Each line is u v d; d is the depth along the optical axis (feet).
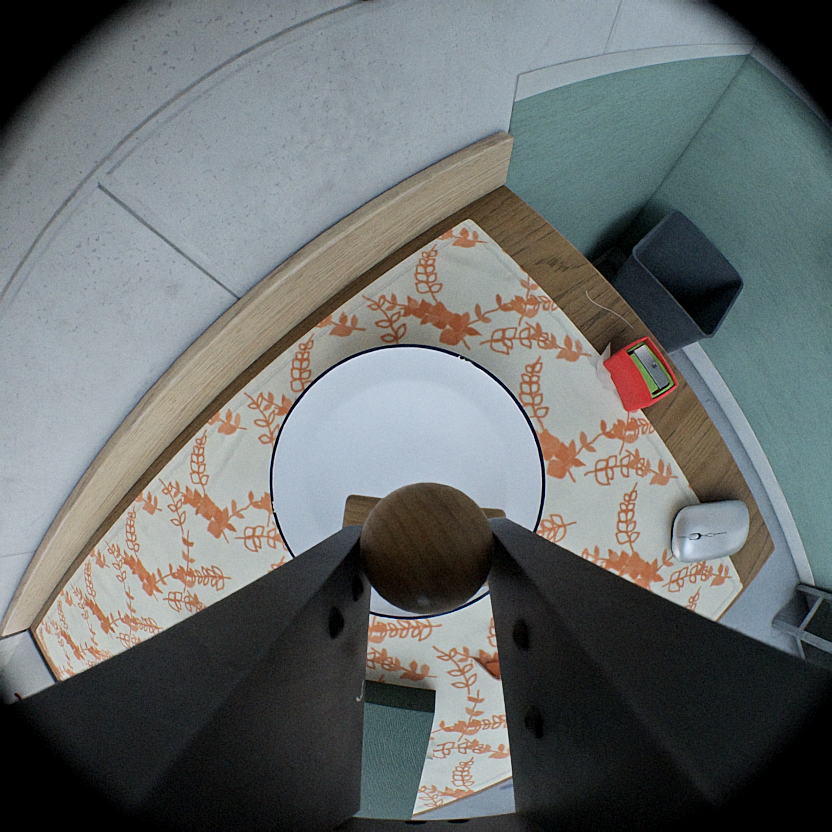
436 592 0.202
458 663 0.858
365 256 0.959
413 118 0.643
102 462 0.791
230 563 0.944
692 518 0.793
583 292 0.978
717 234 2.290
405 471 0.910
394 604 0.213
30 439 0.534
